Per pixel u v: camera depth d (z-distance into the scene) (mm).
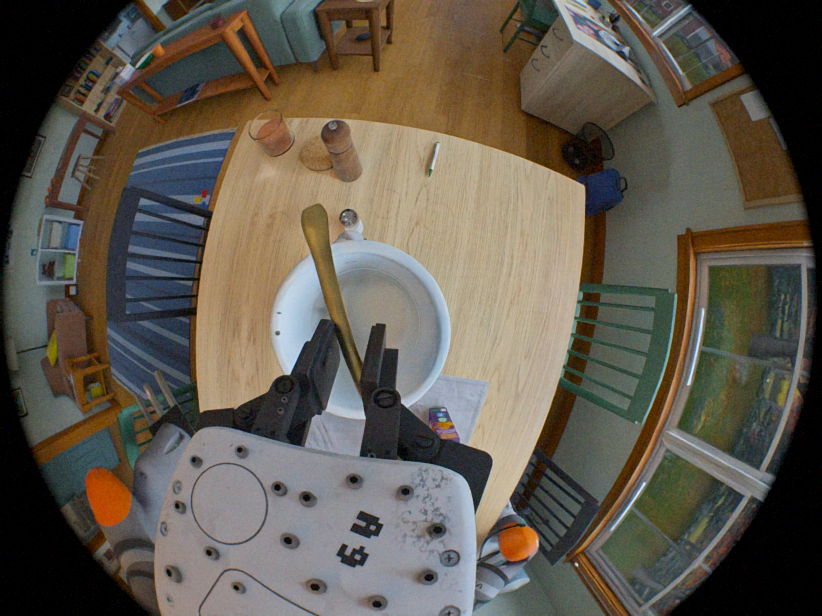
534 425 541
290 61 969
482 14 1172
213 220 469
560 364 537
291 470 57
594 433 1001
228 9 366
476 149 500
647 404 441
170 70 618
